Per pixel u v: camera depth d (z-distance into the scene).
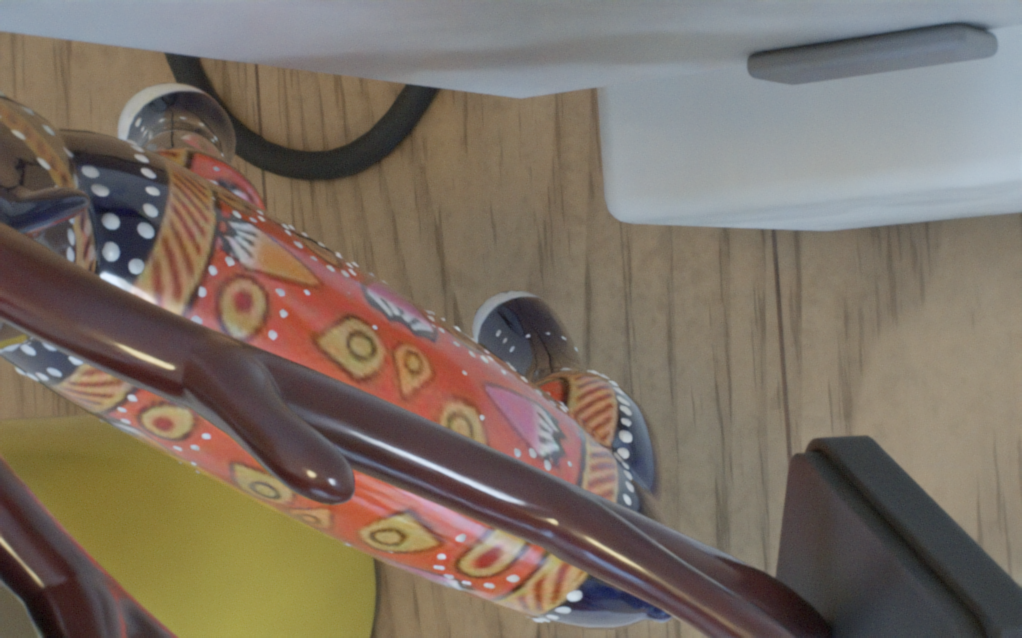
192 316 0.226
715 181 0.312
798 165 0.304
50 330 0.174
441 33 0.176
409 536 0.243
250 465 0.235
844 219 0.353
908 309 0.389
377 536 0.243
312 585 0.430
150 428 0.233
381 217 0.452
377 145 0.445
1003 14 0.187
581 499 0.180
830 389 0.397
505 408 0.249
